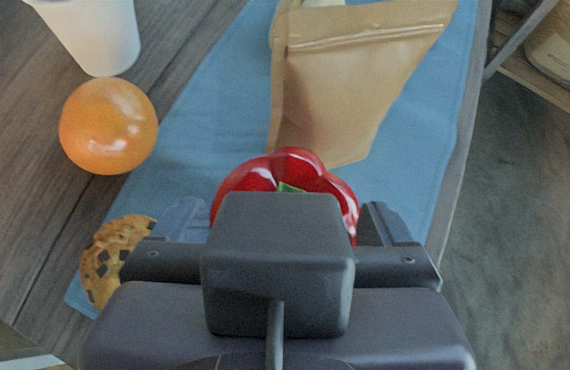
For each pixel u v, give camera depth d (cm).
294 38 17.3
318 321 7.7
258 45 33.8
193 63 32.5
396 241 13.3
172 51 32.7
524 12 123.7
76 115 22.2
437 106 33.8
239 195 9.9
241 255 7.3
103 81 23.5
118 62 30.0
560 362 100.9
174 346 7.5
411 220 29.7
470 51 37.1
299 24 16.7
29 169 27.5
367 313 8.7
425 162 31.6
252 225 8.4
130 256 10.8
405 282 10.1
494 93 133.3
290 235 8.0
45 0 25.0
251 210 9.1
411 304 9.0
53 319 24.1
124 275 10.1
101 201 27.5
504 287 107.6
